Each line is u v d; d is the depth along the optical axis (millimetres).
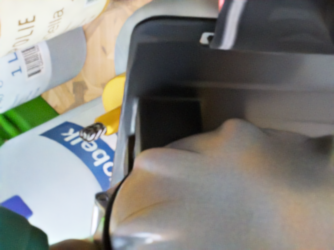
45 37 409
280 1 112
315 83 132
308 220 94
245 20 117
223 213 94
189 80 130
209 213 94
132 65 127
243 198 95
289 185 98
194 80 130
